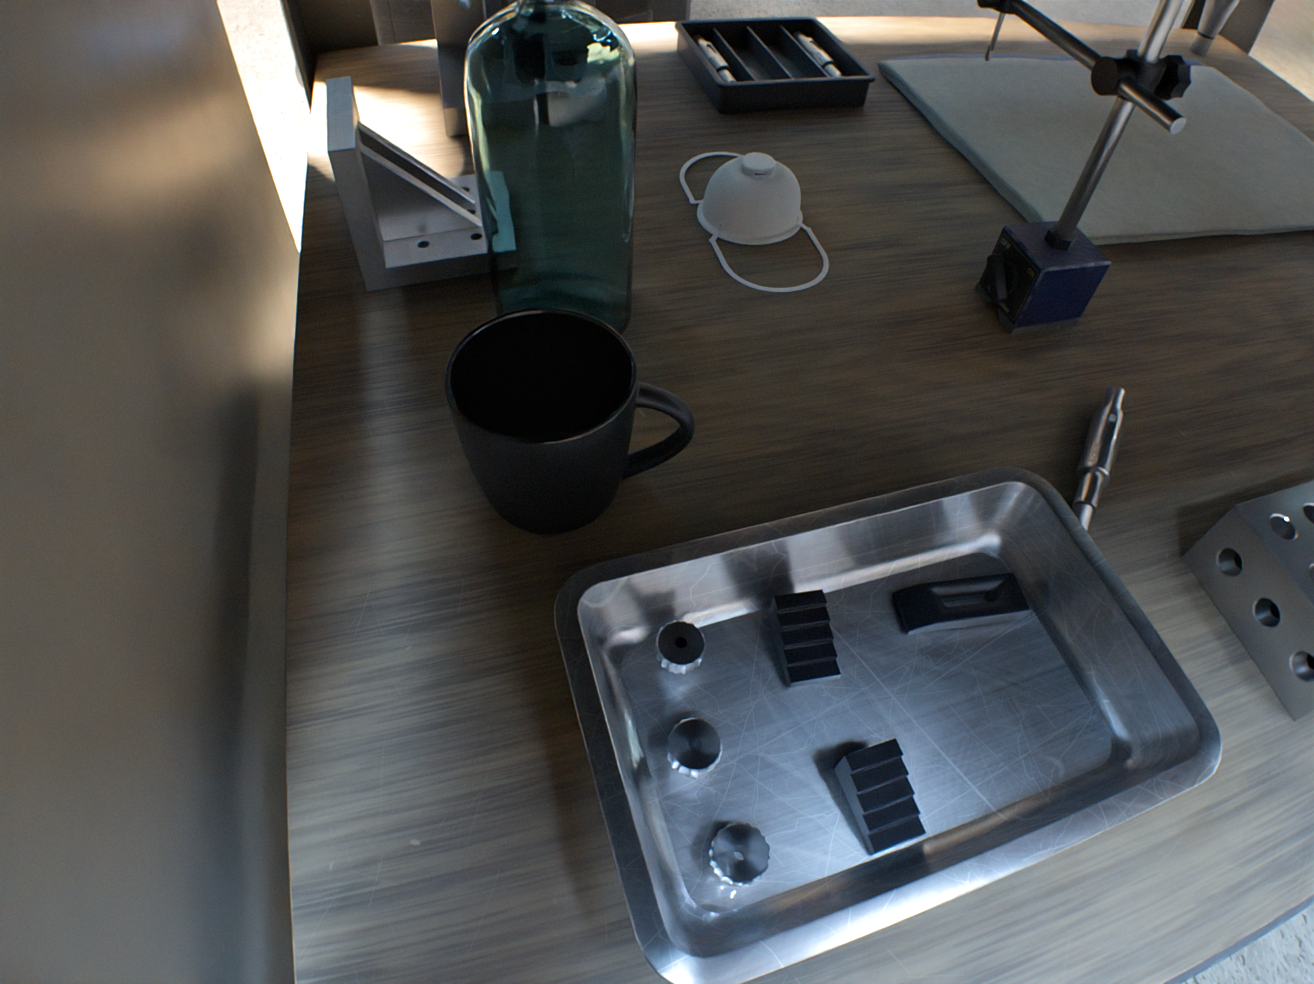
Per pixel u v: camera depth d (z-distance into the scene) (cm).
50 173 26.7
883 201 59.8
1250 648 36.3
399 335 47.2
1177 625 37.4
